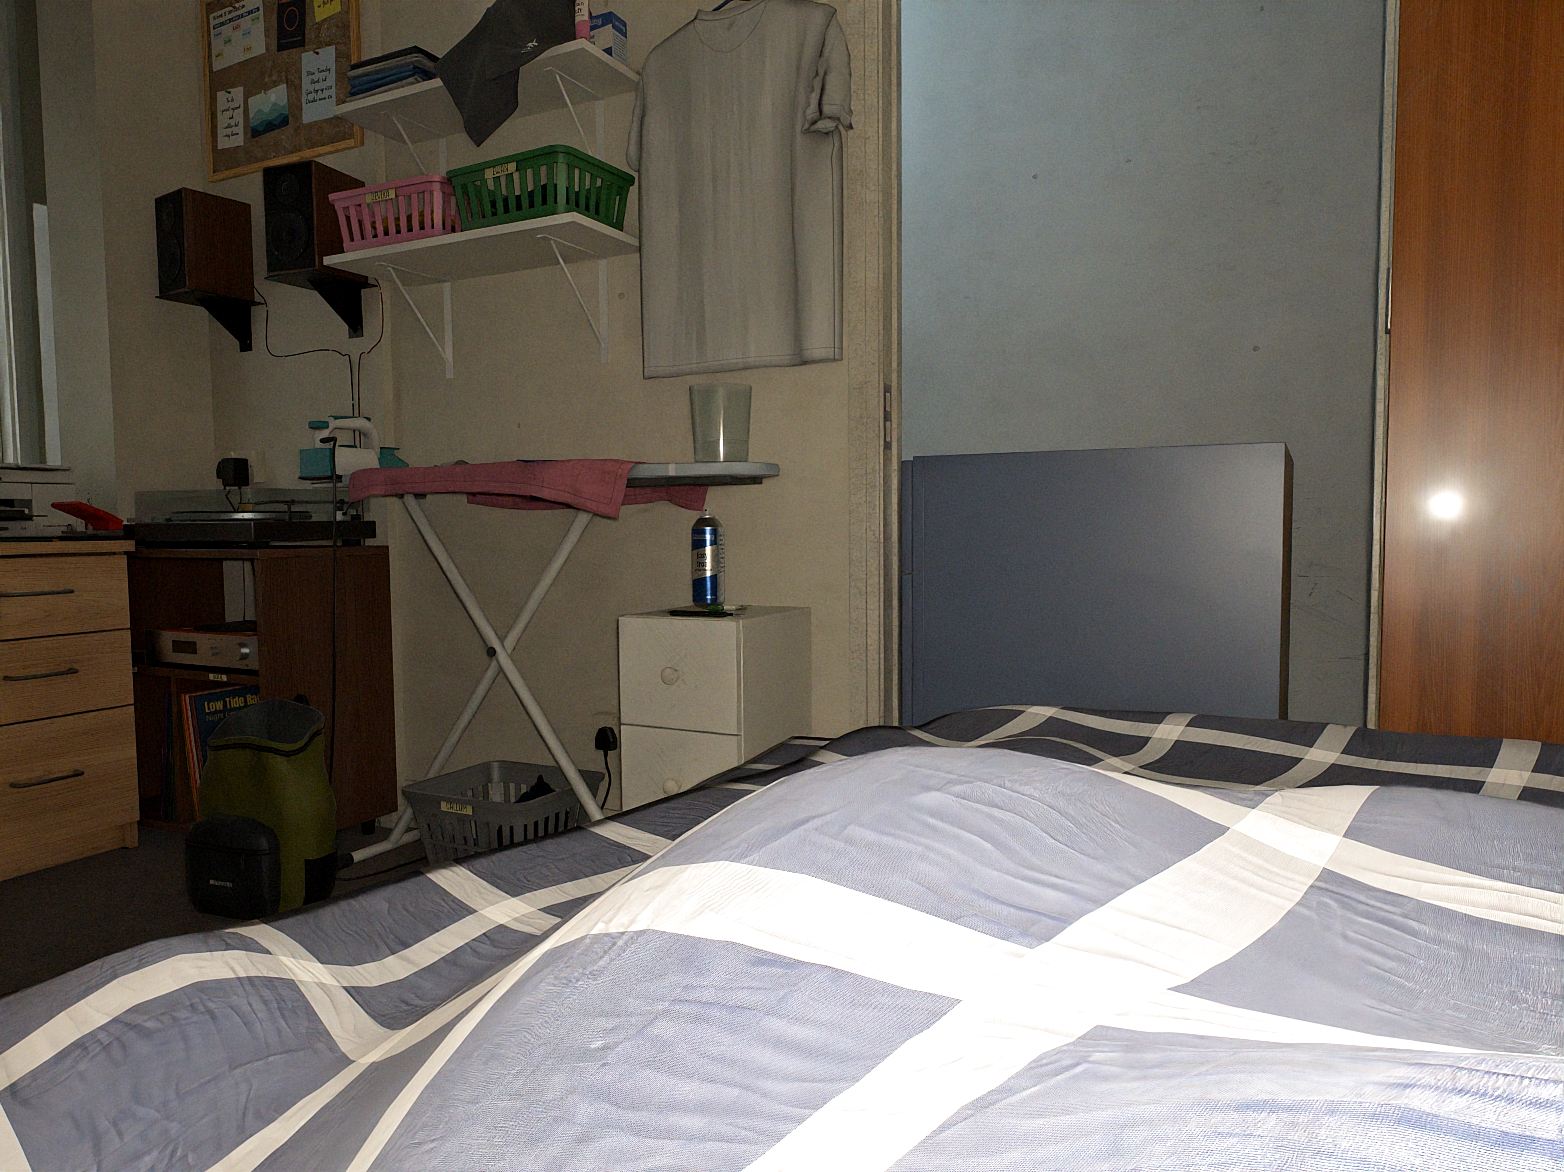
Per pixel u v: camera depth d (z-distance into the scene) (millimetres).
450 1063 177
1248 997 145
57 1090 284
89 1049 297
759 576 2119
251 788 1973
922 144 3080
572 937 192
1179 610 1508
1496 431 1447
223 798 1995
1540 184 1404
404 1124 171
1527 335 1422
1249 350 2713
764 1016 145
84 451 2657
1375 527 1656
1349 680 2655
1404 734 705
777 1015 145
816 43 1926
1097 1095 105
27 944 1893
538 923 403
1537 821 228
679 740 1828
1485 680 1472
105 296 2575
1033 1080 116
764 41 1964
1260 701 1465
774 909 169
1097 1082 110
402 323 2529
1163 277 2798
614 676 2303
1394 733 708
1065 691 1593
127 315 2619
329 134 2545
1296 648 2707
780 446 2079
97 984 327
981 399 3046
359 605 2453
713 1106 129
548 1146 134
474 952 382
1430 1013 151
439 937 399
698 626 1795
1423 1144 78
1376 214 2565
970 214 3027
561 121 2275
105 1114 273
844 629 2040
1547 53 1392
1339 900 193
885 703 2020
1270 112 2657
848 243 1966
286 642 2277
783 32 1949
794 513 2074
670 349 2114
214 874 1966
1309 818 231
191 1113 272
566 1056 152
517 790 2384
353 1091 253
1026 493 1602
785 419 2070
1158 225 2796
